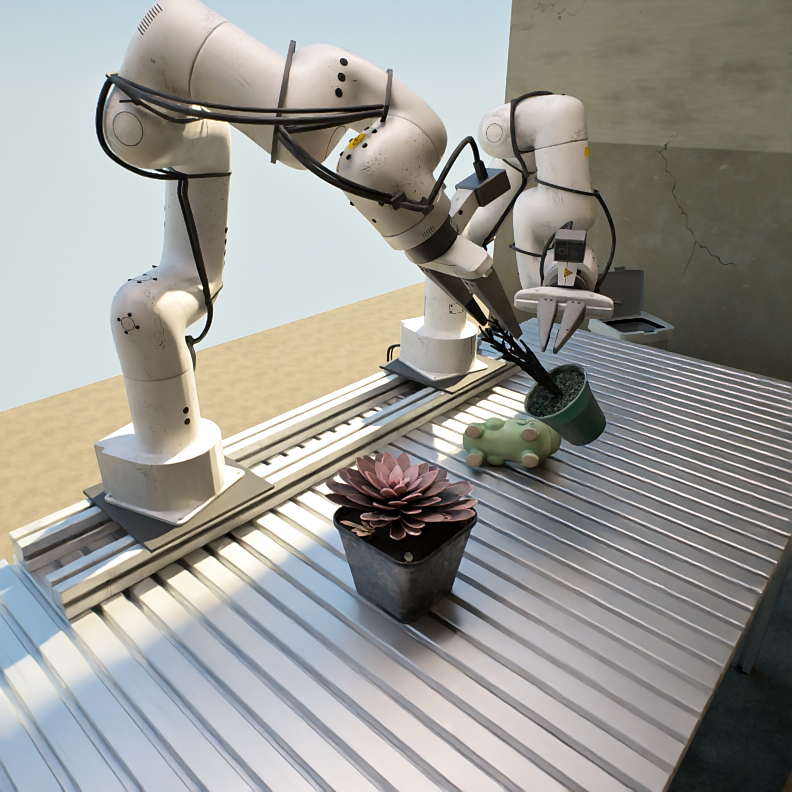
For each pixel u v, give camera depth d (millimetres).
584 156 912
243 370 3112
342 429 978
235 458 924
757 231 2607
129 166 632
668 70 2635
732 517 847
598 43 2786
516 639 664
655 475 940
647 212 2882
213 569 746
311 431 1031
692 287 2855
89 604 684
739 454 997
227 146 717
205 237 762
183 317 716
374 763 531
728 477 936
